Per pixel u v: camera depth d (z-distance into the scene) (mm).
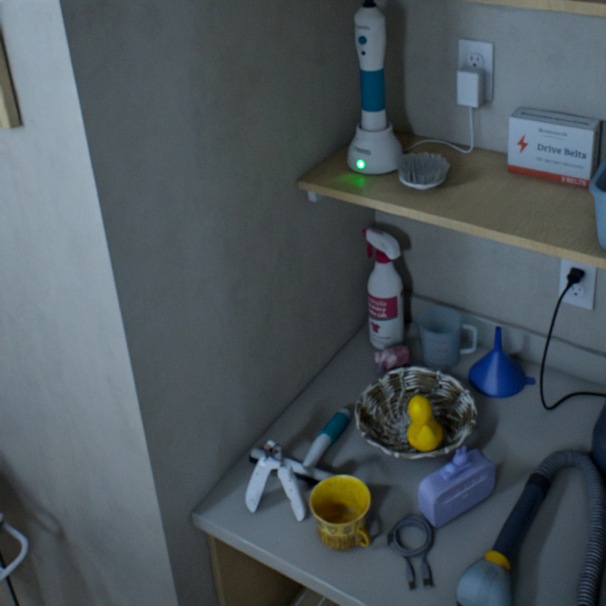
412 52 1591
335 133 1588
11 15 1038
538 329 1683
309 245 1578
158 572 1401
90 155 1064
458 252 1715
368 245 1707
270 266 1473
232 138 1314
